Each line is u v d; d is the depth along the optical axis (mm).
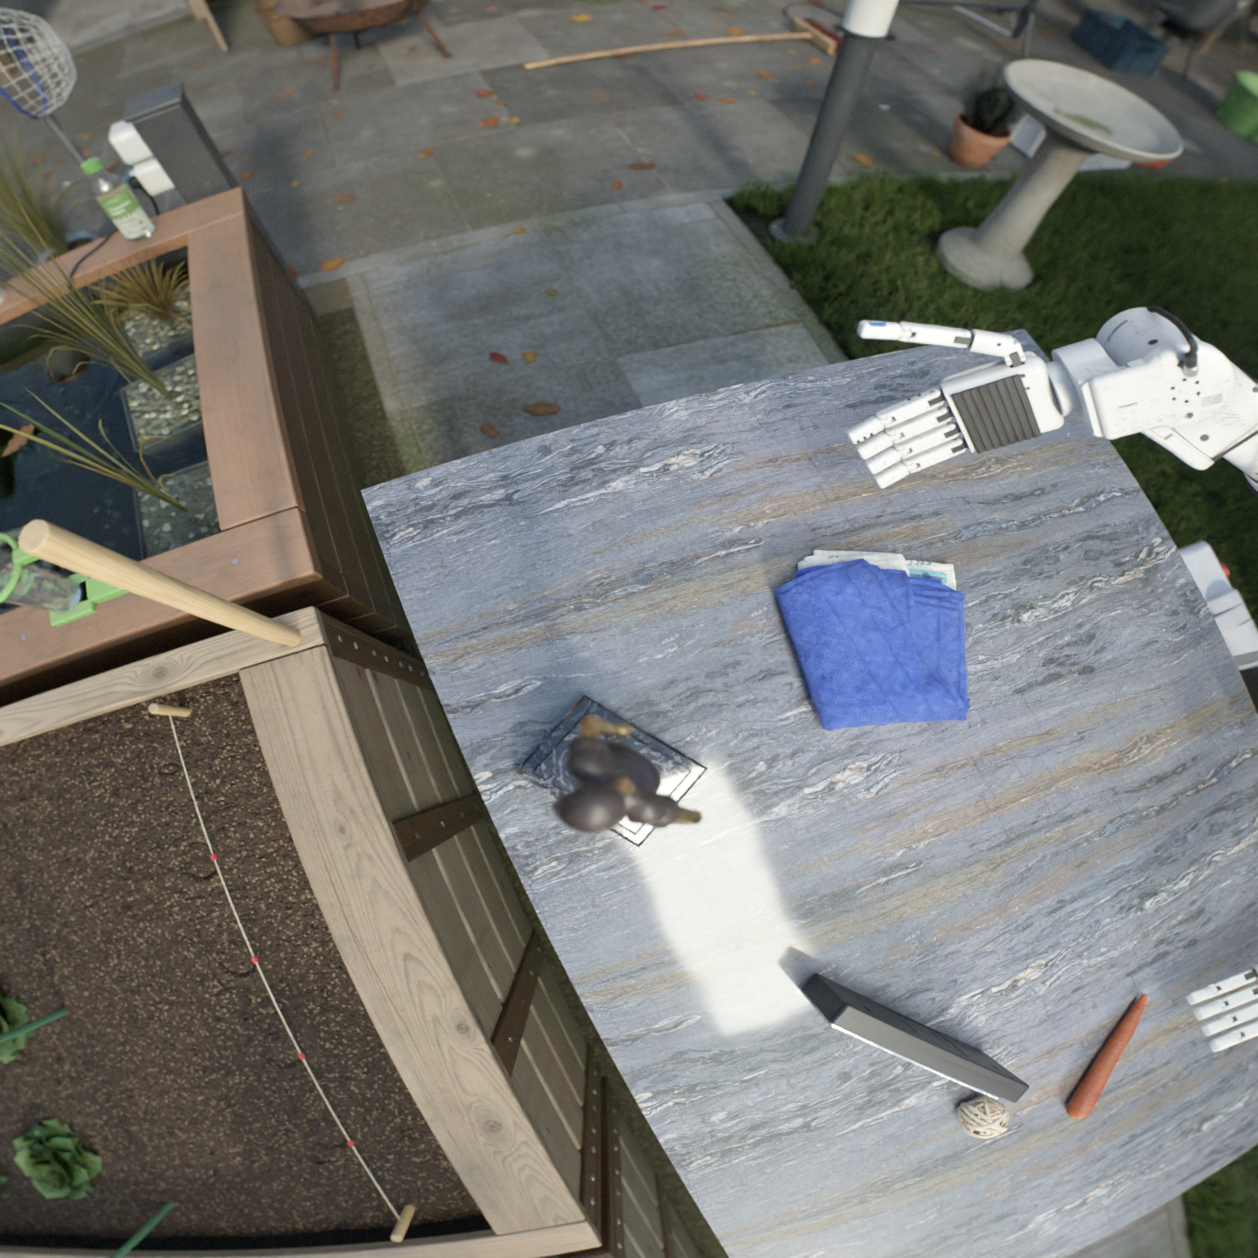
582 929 560
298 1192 656
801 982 546
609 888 569
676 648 621
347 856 710
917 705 558
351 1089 702
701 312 1560
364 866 707
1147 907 553
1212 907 550
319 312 1574
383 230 1645
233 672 773
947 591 615
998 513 655
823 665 574
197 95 1913
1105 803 582
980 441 501
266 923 760
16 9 2466
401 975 677
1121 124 1040
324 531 976
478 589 634
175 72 1988
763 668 616
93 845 776
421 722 1118
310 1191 659
